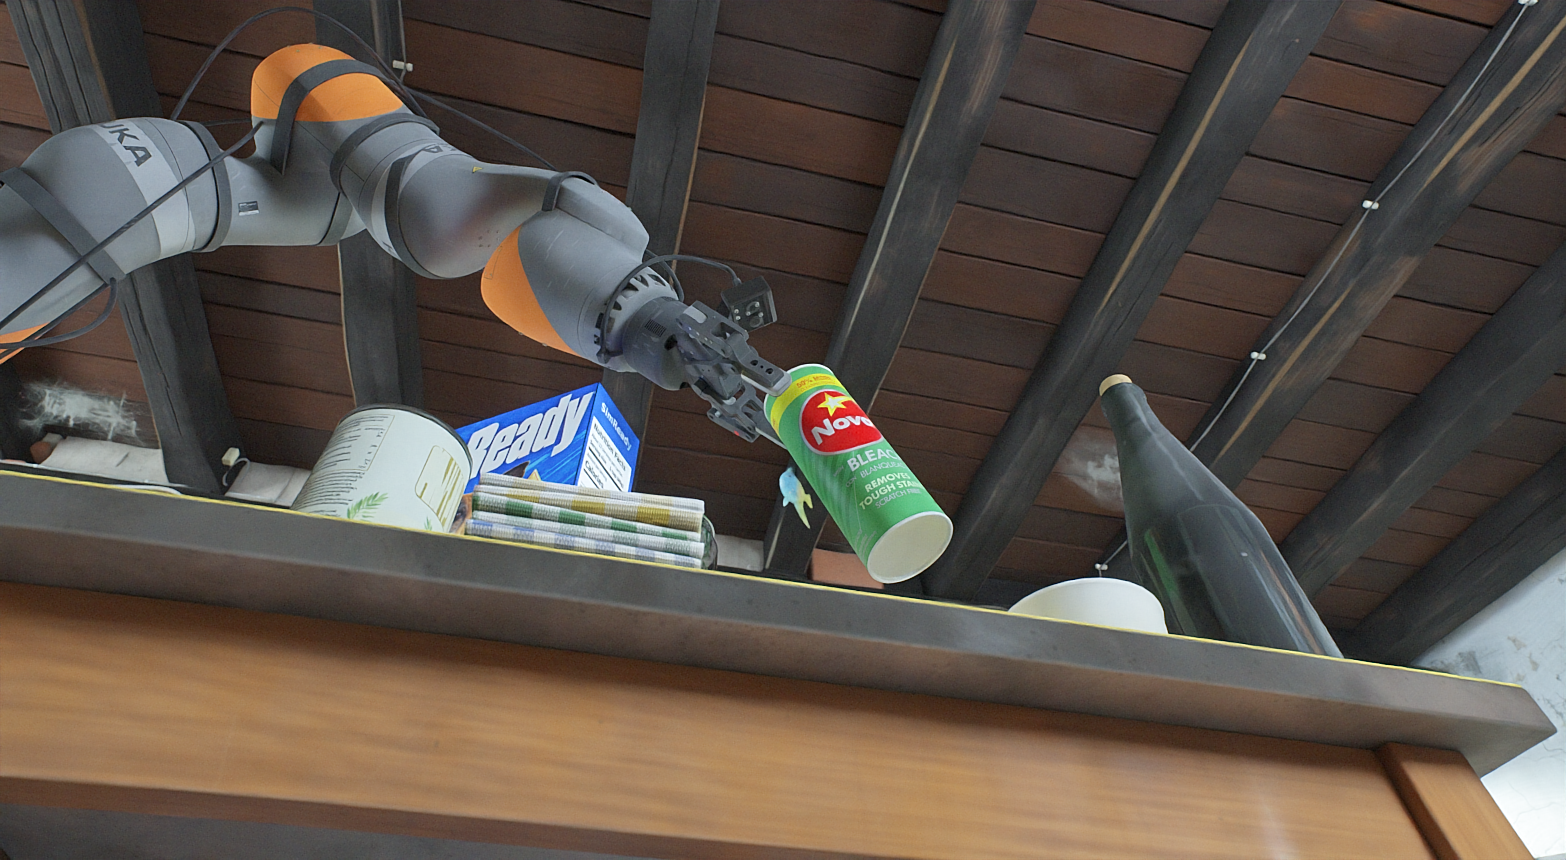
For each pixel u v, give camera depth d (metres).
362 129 0.869
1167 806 0.351
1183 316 2.789
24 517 0.300
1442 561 3.541
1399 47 2.235
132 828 0.453
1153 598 0.433
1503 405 2.800
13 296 0.749
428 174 0.843
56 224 0.759
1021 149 2.413
